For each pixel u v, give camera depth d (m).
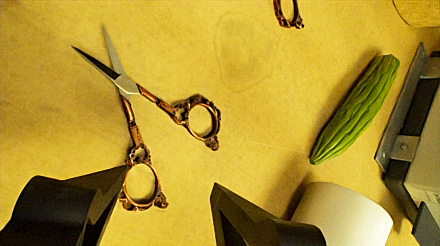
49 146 0.185
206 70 0.252
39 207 0.096
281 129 0.320
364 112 0.357
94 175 0.140
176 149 0.242
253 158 0.298
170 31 0.228
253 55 0.284
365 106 0.356
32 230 0.092
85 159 0.199
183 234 0.254
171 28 0.228
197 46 0.244
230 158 0.279
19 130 0.175
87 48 0.193
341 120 0.350
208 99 0.256
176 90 0.236
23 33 0.172
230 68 0.268
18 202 0.095
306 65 0.335
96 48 0.196
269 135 0.309
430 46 0.552
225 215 0.161
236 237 0.160
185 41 0.237
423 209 0.464
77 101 0.192
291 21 0.310
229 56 0.266
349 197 0.298
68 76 0.188
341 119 0.351
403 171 0.462
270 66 0.300
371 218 0.292
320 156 0.343
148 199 0.229
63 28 0.184
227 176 0.279
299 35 0.323
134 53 0.212
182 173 0.247
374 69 0.396
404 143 0.477
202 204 0.264
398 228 0.546
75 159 0.195
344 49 0.380
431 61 0.524
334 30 0.362
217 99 0.262
